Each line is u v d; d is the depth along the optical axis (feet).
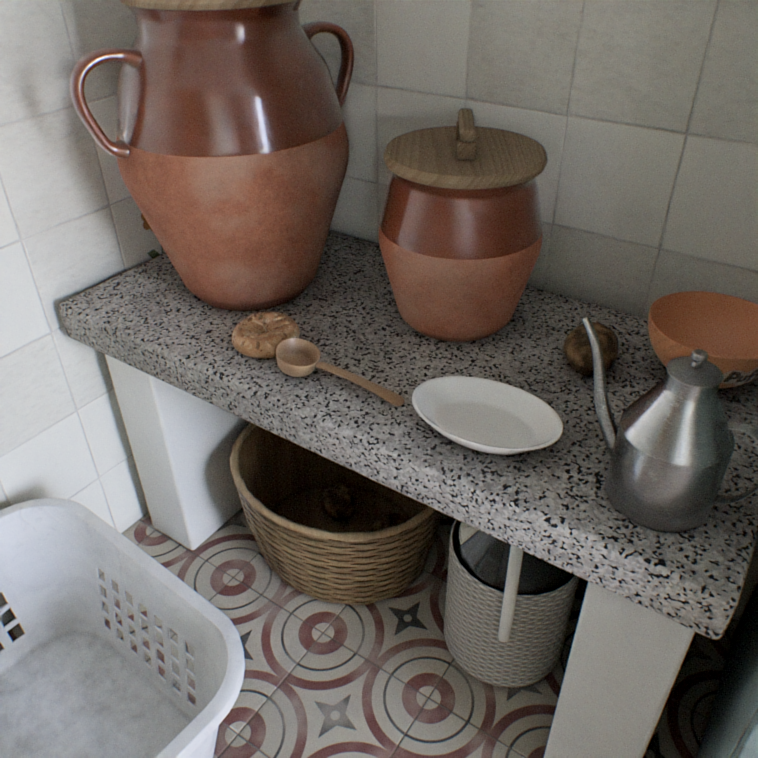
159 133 2.687
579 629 2.589
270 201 2.811
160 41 2.635
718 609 2.005
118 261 3.677
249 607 3.903
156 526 4.346
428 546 3.849
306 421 2.690
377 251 3.814
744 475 2.376
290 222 2.946
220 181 2.714
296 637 3.747
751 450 2.478
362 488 4.619
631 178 2.973
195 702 3.462
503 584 3.097
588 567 2.217
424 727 3.345
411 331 3.144
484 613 3.211
